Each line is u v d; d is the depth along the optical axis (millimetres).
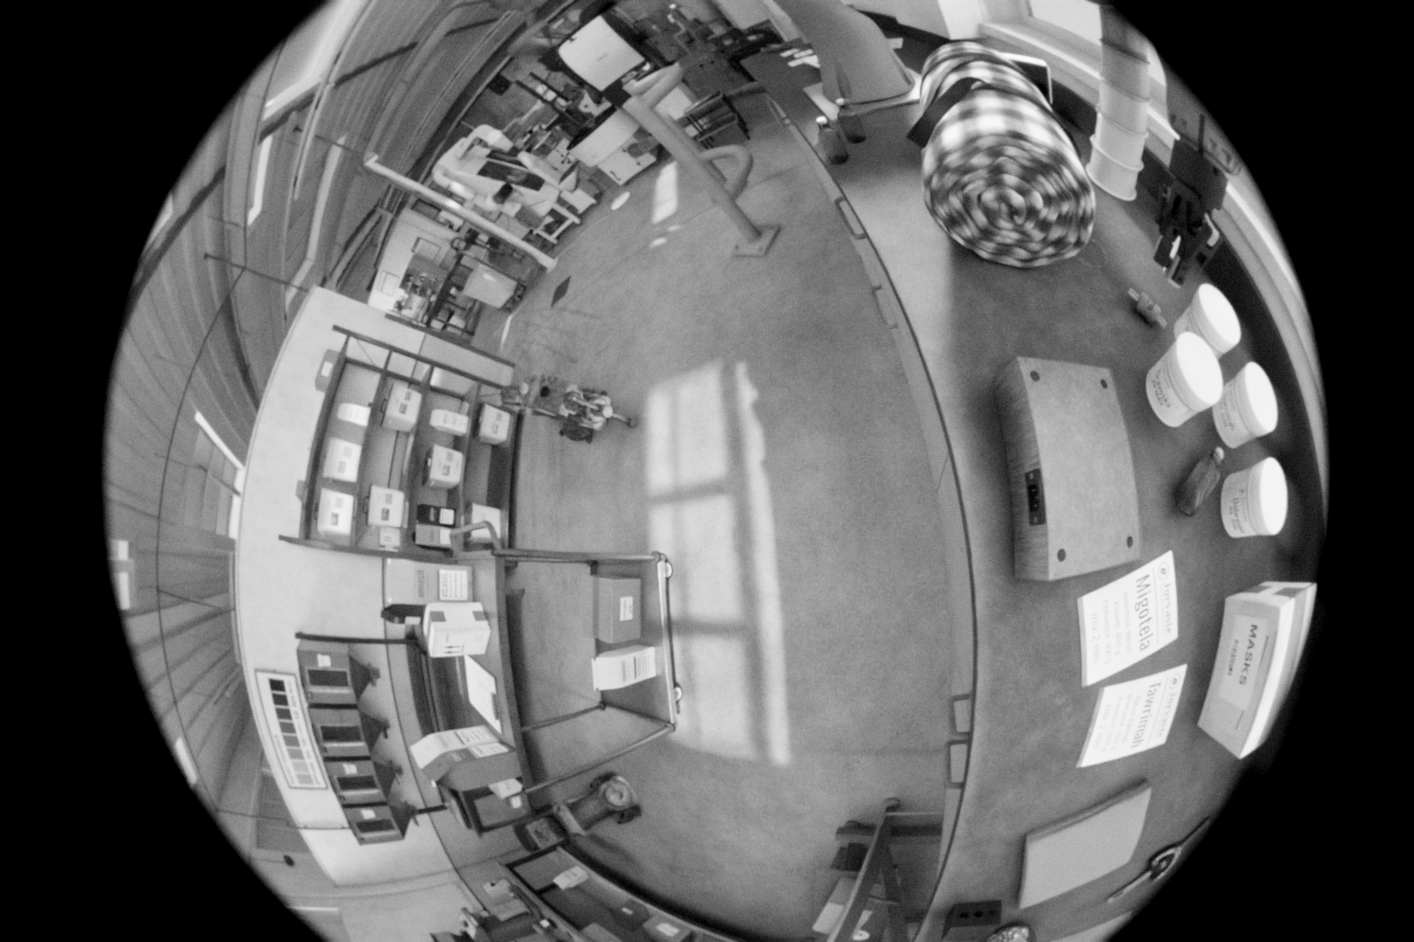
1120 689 147
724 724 1305
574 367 2455
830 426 1333
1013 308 295
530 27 903
